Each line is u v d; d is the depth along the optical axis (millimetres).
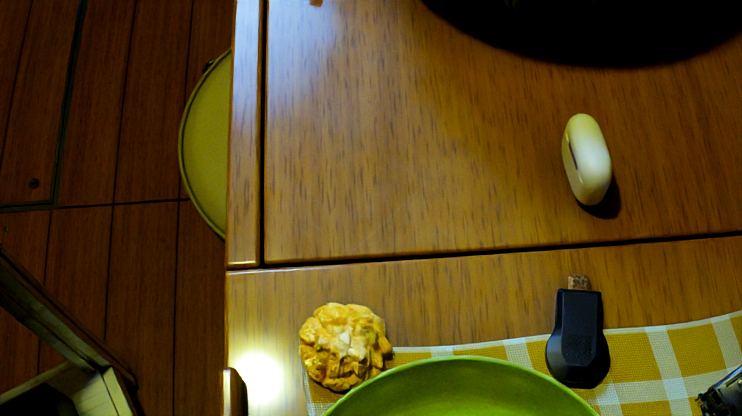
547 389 490
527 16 613
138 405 1278
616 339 524
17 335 1329
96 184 1444
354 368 504
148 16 1596
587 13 611
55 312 968
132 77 1536
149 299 1352
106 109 1509
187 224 1406
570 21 620
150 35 1576
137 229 1405
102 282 1366
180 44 1563
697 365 514
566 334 515
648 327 527
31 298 905
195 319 1336
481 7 614
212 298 1350
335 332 506
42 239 1403
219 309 1342
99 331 1330
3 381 1295
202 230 1401
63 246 1396
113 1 1617
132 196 1432
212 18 1586
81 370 1150
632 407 506
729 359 515
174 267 1374
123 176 1449
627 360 518
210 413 1271
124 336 1326
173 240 1395
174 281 1364
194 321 1335
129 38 1575
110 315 1342
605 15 624
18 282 864
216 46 1557
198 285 1360
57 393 1069
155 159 1461
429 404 507
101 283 1366
